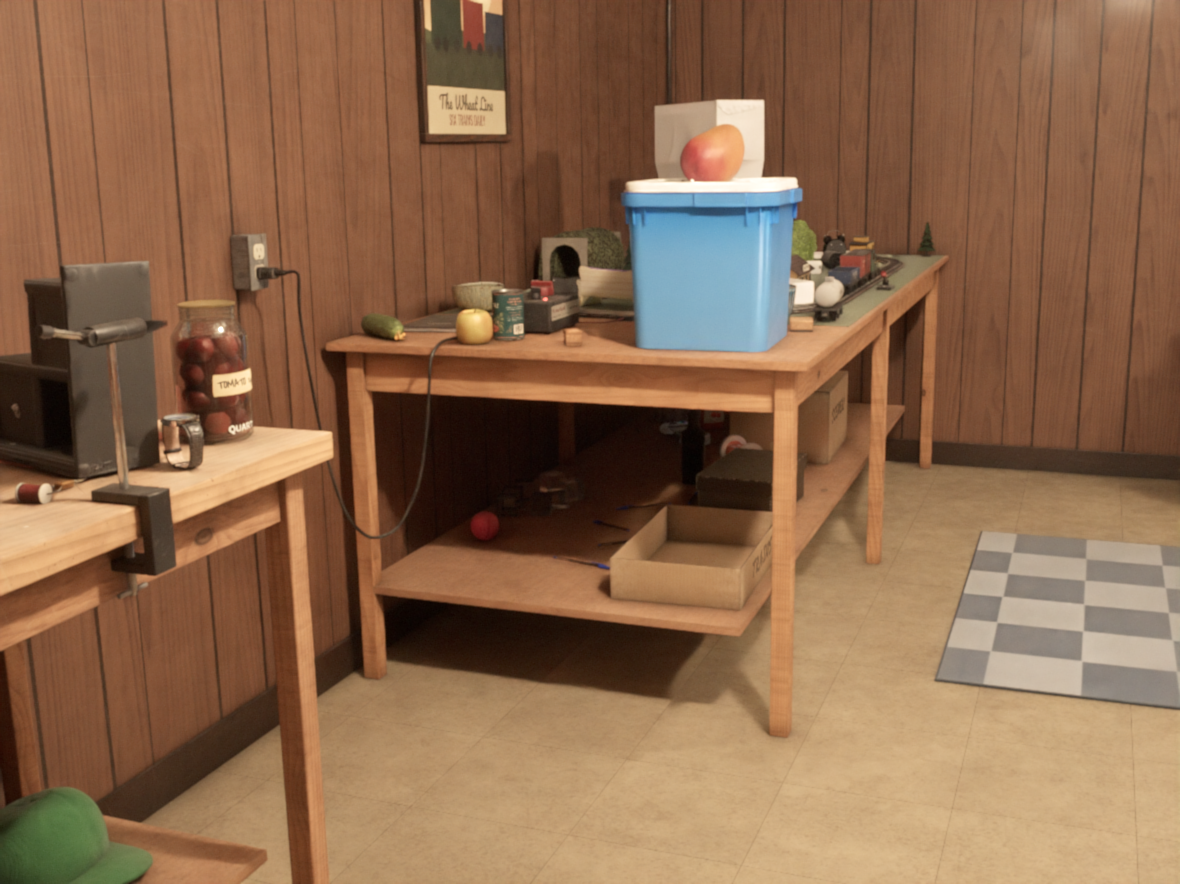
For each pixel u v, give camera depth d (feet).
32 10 6.497
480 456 11.704
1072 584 11.384
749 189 8.069
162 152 7.482
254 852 6.015
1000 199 14.940
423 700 9.274
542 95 12.488
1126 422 14.957
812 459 12.886
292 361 8.848
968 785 7.901
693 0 15.701
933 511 13.789
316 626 9.334
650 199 8.252
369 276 9.719
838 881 6.897
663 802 7.771
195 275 7.831
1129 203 14.467
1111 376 14.912
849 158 15.442
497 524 10.507
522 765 8.270
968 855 7.122
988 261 15.128
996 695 9.181
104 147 7.040
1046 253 14.885
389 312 10.030
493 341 8.992
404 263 10.200
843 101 15.330
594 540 10.501
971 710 8.947
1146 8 14.002
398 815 7.669
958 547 12.551
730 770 8.155
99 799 7.317
